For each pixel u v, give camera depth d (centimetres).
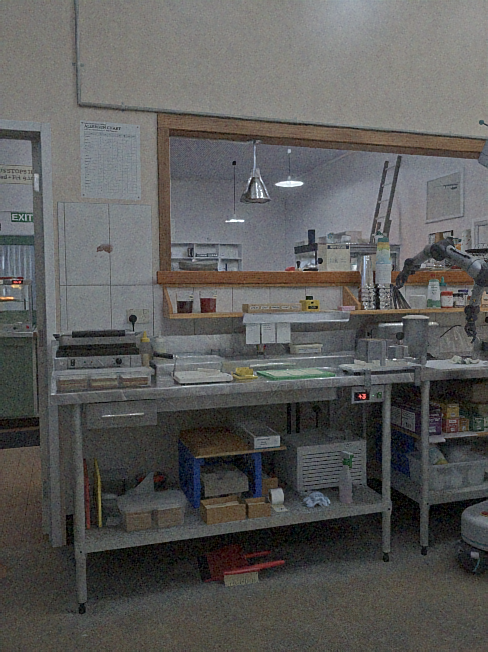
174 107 298.7
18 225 854.7
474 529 253.5
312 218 1256.7
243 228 1376.3
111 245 291.8
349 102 328.3
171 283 299.2
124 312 295.4
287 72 316.3
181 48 298.3
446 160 819.4
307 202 1279.8
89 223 288.1
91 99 286.2
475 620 222.2
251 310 297.6
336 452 285.3
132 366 255.1
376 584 250.2
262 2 310.1
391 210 958.0
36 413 550.3
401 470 311.3
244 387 240.3
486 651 203.1
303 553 280.5
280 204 1401.6
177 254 1304.1
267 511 252.6
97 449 295.2
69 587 250.3
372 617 225.0
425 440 273.4
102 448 295.9
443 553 279.0
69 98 283.1
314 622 222.0
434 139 344.1
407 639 210.6
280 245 1406.6
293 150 1075.3
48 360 284.5
